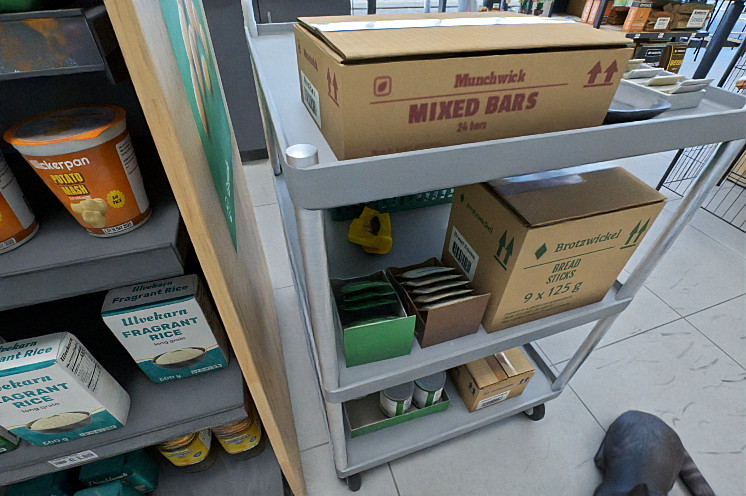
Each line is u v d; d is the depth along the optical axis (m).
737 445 0.911
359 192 0.289
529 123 0.336
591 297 0.628
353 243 0.771
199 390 0.521
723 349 1.143
